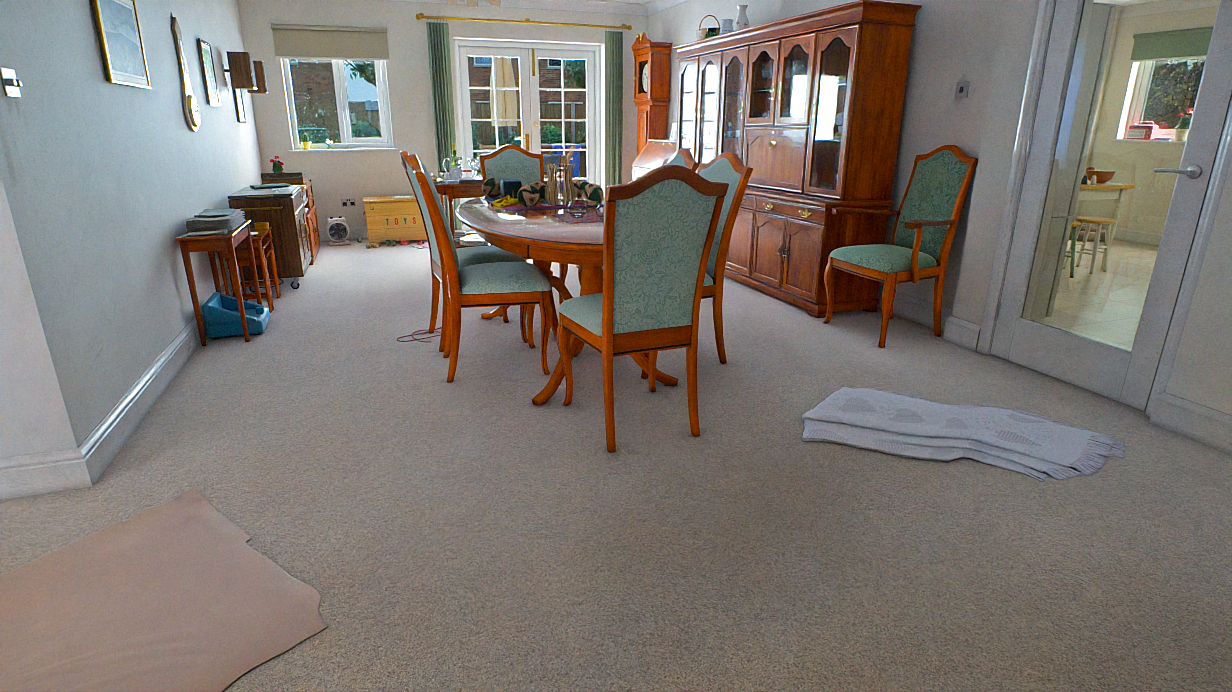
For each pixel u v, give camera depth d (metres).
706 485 2.210
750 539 1.919
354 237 6.960
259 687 1.394
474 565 1.801
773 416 2.737
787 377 3.164
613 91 7.376
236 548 1.856
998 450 2.420
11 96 1.929
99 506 2.057
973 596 1.677
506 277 3.028
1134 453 2.416
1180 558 1.813
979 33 3.435
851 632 1.560
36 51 2.121
